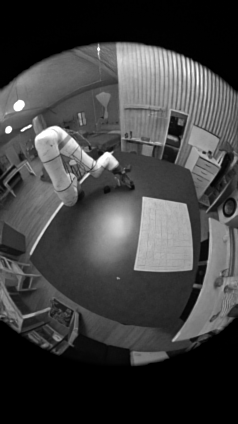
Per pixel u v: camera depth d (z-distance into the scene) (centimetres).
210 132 73.2
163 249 54.4
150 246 56.7
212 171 93.0
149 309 30.2
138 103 98.2
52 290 83.7
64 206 79.4
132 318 26.8
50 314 43.8
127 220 69.4
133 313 29.5
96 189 89.8
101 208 76.6
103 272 48.2
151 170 106.1
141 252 54.8
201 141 98.3
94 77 97.4
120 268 49.6
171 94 58.2
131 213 72.7
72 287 40.4
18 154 455.4
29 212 177.7
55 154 32.8
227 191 123.1
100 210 75.5
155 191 85.4
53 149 30.4
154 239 59.3
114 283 43.7
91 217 72.0
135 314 28.8
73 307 66.7
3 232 75.3
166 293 35.8
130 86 69.9
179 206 73.8
